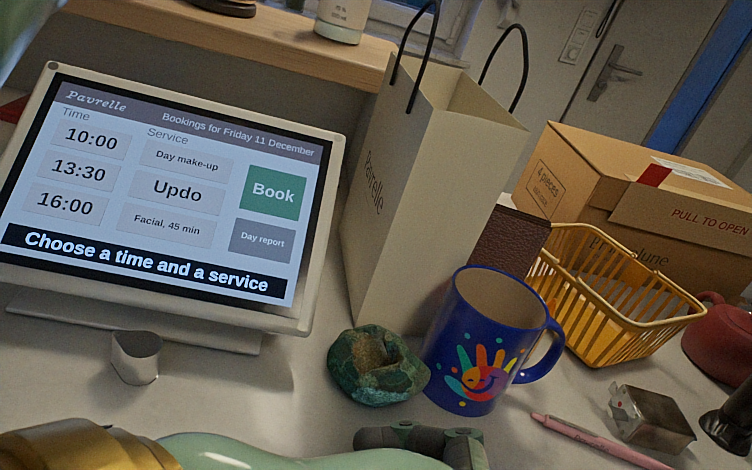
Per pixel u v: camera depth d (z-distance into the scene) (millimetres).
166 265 389
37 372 348
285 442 354
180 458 104
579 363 526
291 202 429
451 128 378
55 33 680
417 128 393
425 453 180
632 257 595
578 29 2102
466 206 417
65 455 80
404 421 196
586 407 471
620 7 2111
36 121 405
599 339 569
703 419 499
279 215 423
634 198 641
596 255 693
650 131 2408
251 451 113
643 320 640
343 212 609
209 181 421
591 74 2251
